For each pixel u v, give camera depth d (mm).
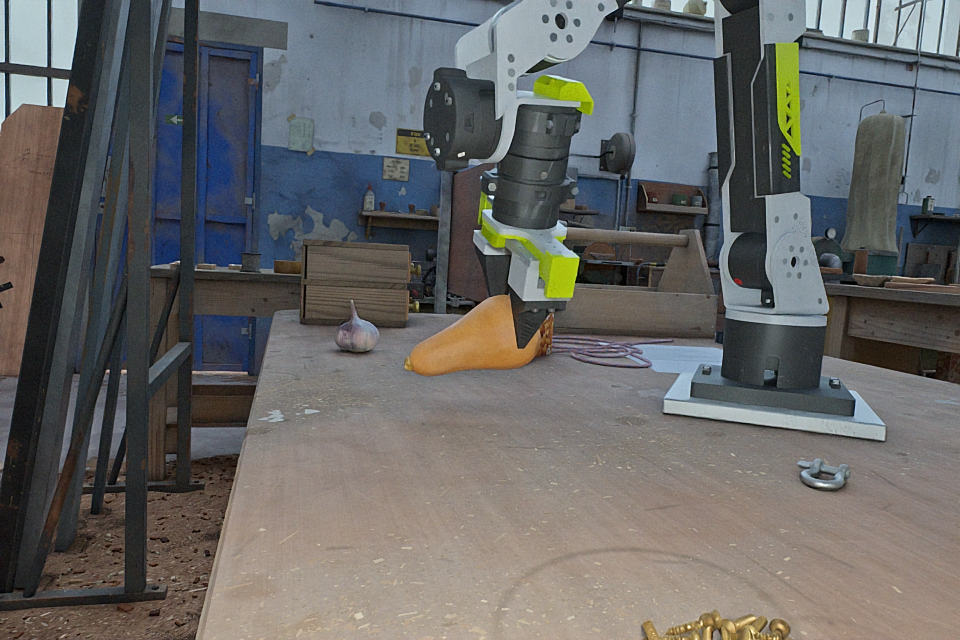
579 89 551
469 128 514
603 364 956
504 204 577
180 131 4500
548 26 525
